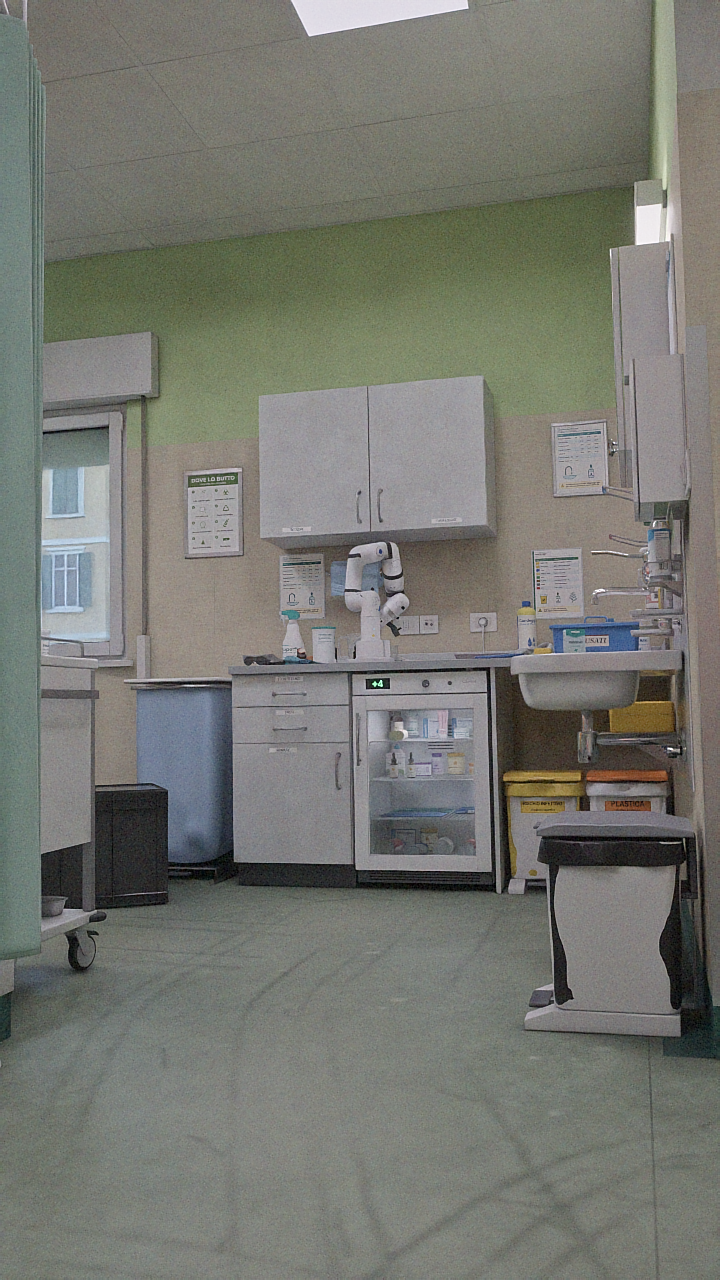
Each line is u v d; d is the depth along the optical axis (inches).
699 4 91.62
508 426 192.01
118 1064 87.30
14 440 81.27
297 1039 93.07
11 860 78.39
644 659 110.90
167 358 209.14
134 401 210.24
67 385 210.17
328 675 172.95
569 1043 90.55
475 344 194.53
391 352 198.26
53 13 140.20
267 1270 54.64
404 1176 65.35
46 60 150.22
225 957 124.81
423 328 197.08
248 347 205.19
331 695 172.61
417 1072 84.03
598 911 93.47
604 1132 71.51
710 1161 66.67
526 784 166.18
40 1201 62.90
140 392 206.27
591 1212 60.25
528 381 191.75
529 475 190.53
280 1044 91.76
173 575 205.75
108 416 212.39
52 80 154.97
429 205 195.60
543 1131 71.87
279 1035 94.31
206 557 204.31
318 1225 59.32
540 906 153.05
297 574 199.61
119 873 158.56
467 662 166.63
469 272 195.68
